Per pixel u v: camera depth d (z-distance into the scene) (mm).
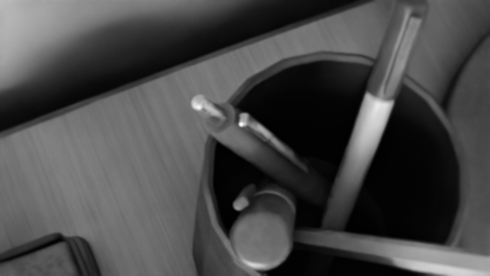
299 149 369
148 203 373
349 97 311
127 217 371
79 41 381
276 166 287
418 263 260
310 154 374
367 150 291
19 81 393
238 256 233
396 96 279
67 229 369
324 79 300
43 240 316
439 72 394
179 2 385
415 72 394
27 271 309
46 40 368
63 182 374
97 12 364
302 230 310
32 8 339
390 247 271
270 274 363
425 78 393
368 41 397
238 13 420
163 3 380
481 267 238
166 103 385
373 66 276
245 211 239
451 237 270
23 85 399
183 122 383
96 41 388
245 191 251
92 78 423
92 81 426
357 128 289
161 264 367
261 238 232
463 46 398
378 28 399
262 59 392
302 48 394
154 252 368
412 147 311
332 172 376
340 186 303
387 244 272
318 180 308
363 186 374
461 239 354
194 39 428
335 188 306
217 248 281
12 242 367
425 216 314
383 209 368
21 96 408
